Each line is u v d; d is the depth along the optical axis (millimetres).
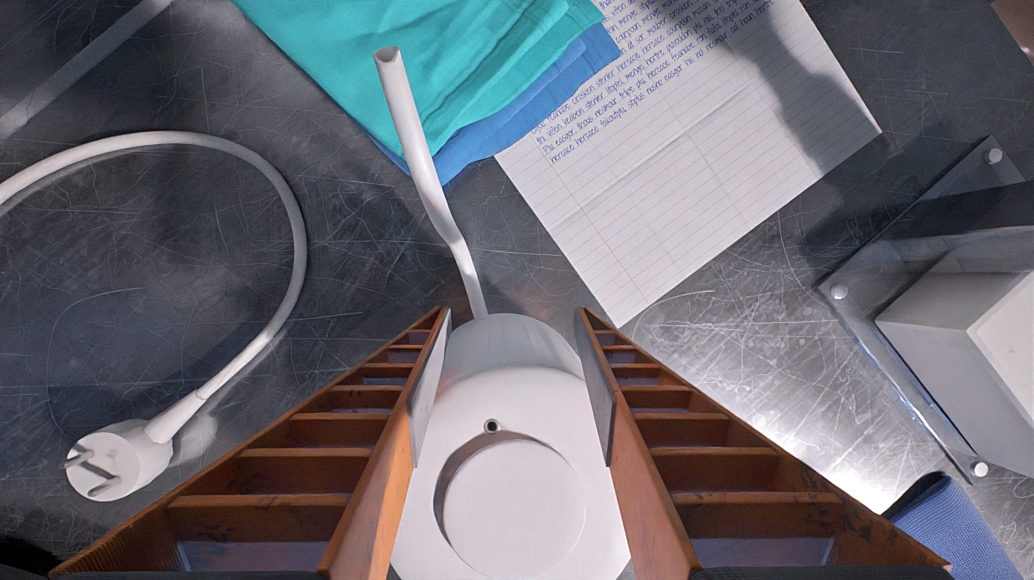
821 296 285
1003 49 286
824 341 287
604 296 275
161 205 256
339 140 261
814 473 74
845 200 283
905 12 280
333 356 266
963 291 248
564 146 269
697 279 279
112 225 255
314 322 265
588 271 274
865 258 282
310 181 261
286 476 78
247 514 67
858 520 67
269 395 265
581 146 270
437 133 234
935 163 286
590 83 269
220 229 259
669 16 270
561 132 269
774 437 287
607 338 133
